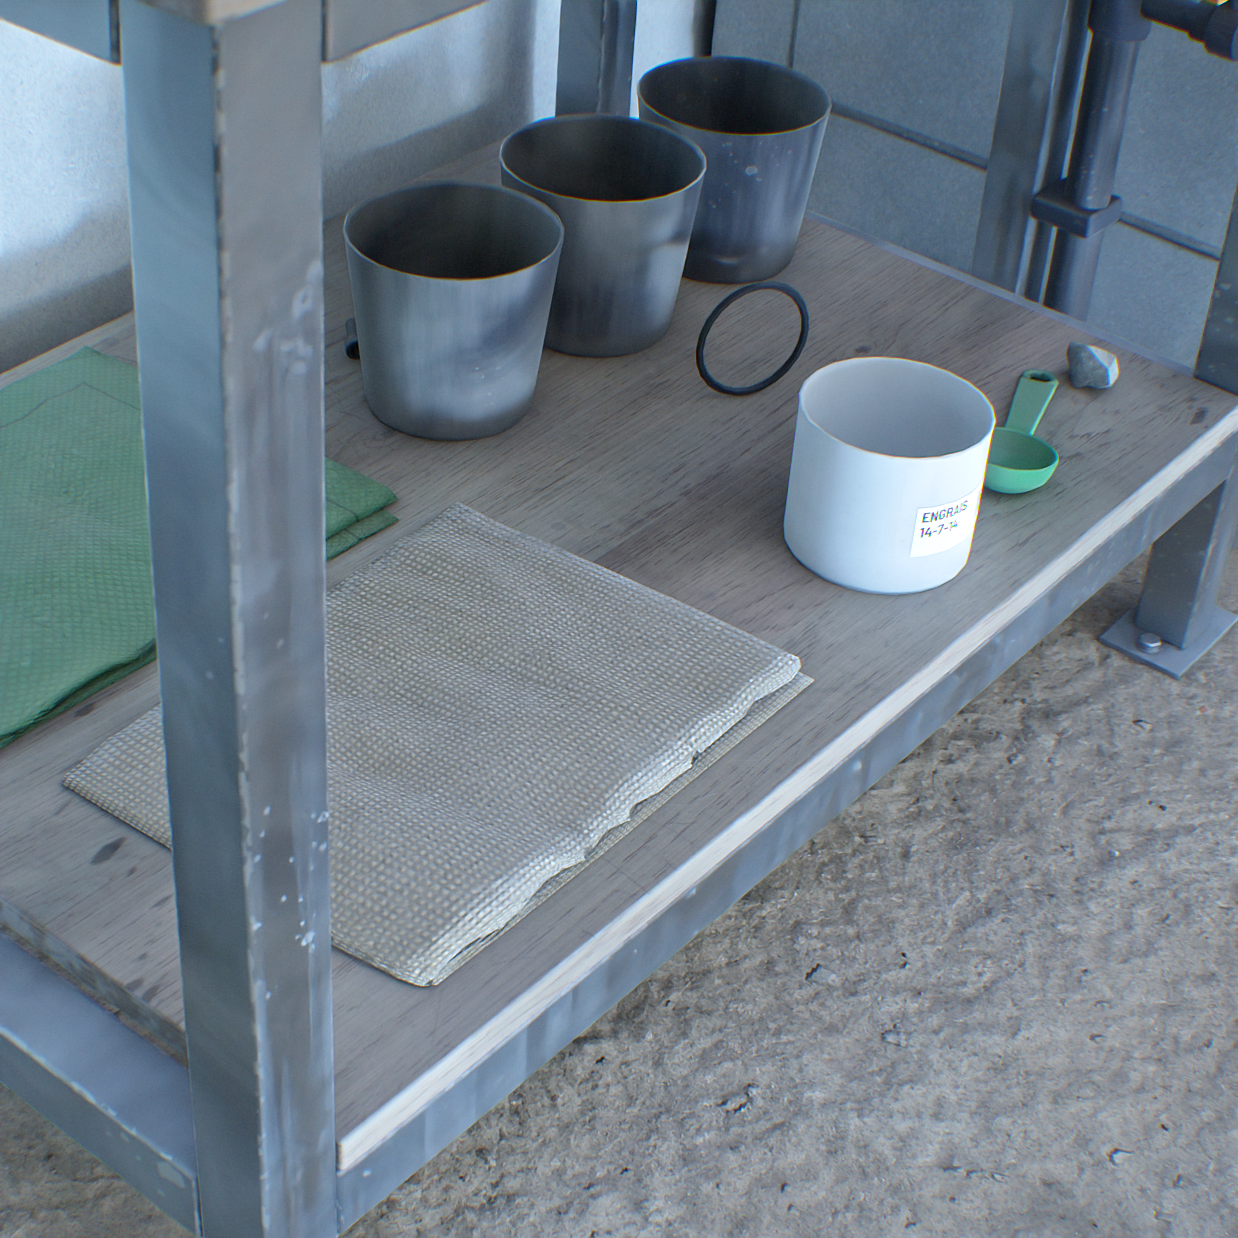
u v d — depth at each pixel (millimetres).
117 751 1071
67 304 1433
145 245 647
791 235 1456
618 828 1053
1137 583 1572
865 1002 1254
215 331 645
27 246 1384
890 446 1259
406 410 1292
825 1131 1181
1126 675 1490
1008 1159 1170
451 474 1277
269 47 603
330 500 1241
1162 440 1338
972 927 1303
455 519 1229
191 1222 933
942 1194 1151
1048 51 1505
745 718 1118
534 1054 1005
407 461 1285
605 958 1018
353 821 1030
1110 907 1319
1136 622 1519
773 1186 1152
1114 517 1281
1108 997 1263
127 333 1385
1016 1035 1238
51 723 1098
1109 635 1515
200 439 673
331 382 1348
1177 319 1652
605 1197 1143
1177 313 1650
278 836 775
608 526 1243
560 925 1006
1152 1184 1159
